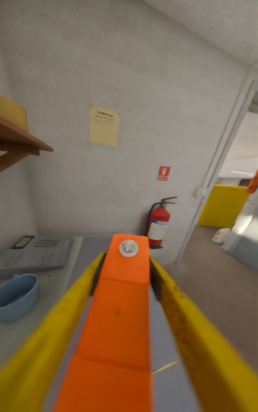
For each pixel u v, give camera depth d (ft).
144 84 1.623
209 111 2.016
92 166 1.891
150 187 2.341
